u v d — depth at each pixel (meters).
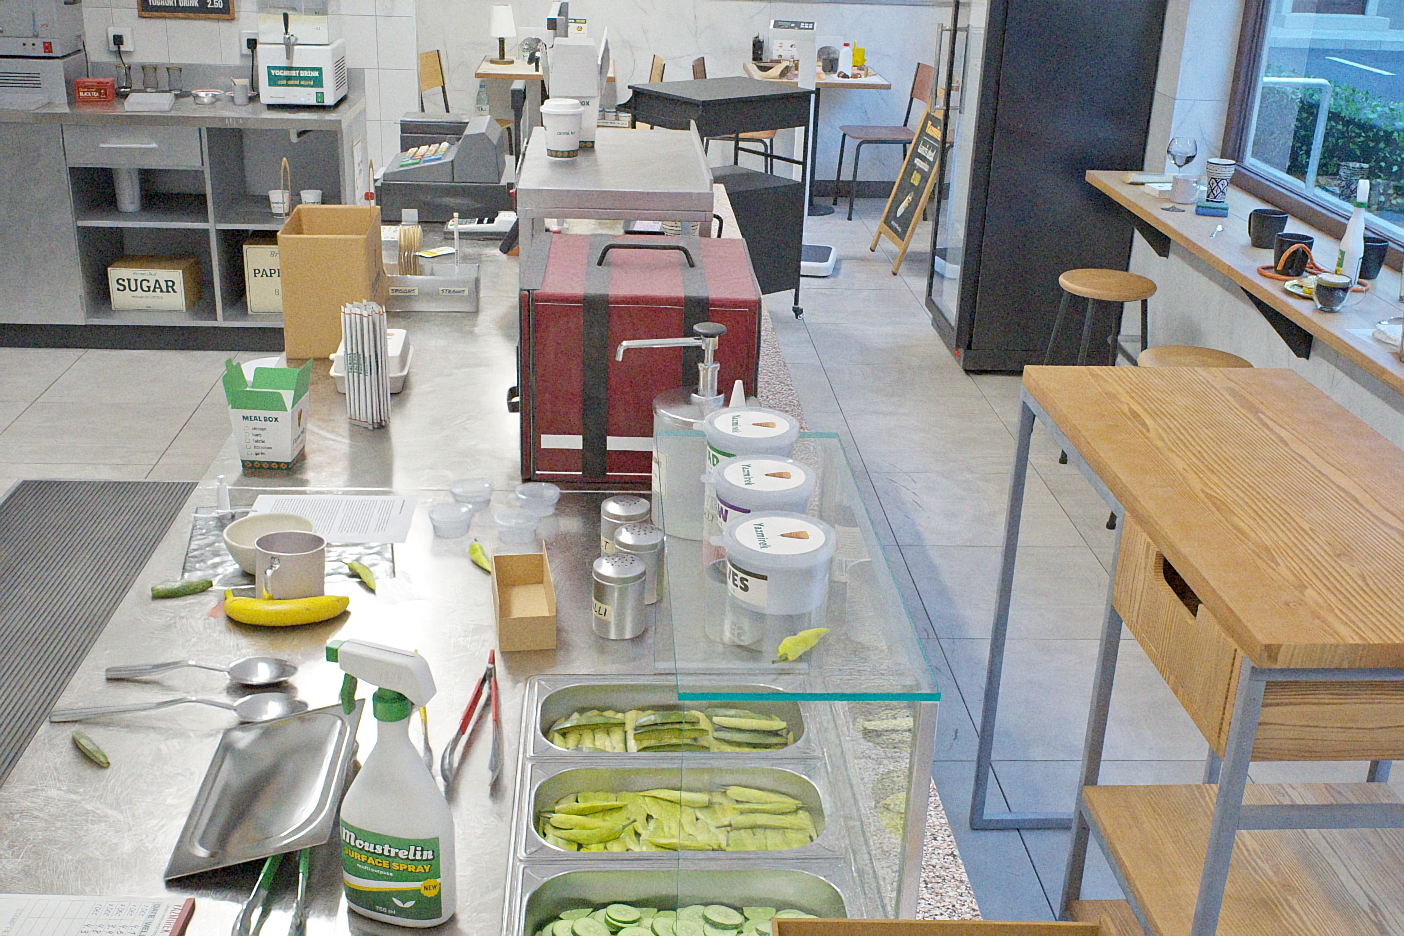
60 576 3.999
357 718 1.627
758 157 8.759
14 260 5.569
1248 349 4.652
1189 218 4.684
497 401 2.710
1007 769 3.299
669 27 8.457
